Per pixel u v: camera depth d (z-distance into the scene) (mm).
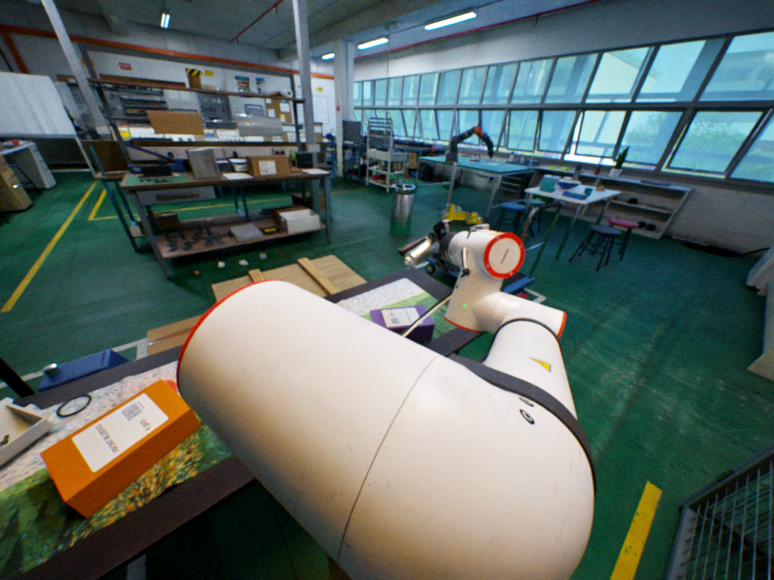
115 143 2517
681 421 1501
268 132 2892
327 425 118
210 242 2702
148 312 2079
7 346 1723
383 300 1068
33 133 4967
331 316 169
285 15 5512
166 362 754
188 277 2545
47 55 5991
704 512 1005
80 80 3829
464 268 488
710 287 2893
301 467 117
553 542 103
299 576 923
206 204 4585
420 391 122
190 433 583
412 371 132
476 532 96
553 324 420
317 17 5521
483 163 5089
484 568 95
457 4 3865
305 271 1699
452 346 865
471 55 6059
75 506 437
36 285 2312
